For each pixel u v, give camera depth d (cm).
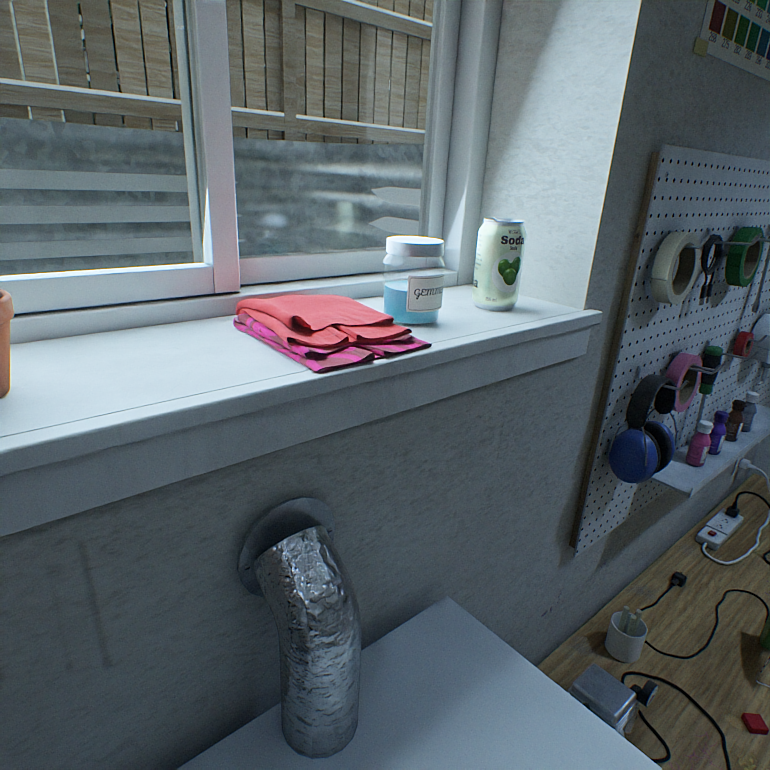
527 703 60.1
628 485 109.3
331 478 56.9
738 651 115.3
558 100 76.4
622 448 92.7
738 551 147.3
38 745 44.5
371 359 53.0
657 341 96.1
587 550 111.7
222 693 56.3
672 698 103.9
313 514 54.5
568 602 114.0
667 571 138.1
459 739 55.9
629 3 66.9
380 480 62.1
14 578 39.1
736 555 145.6
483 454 74.6
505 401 74.1
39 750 44.7
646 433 92.5
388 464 62.2
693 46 77.1
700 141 87.7
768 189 108.6
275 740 54.8
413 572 72.4
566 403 85.7
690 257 87.2
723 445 126.4
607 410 91.4
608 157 72.7
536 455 84.6
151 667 49.4
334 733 52.7
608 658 111.9
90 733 47.4
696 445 114.6
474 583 84.5
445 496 71.8
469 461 72.9
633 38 67.4
